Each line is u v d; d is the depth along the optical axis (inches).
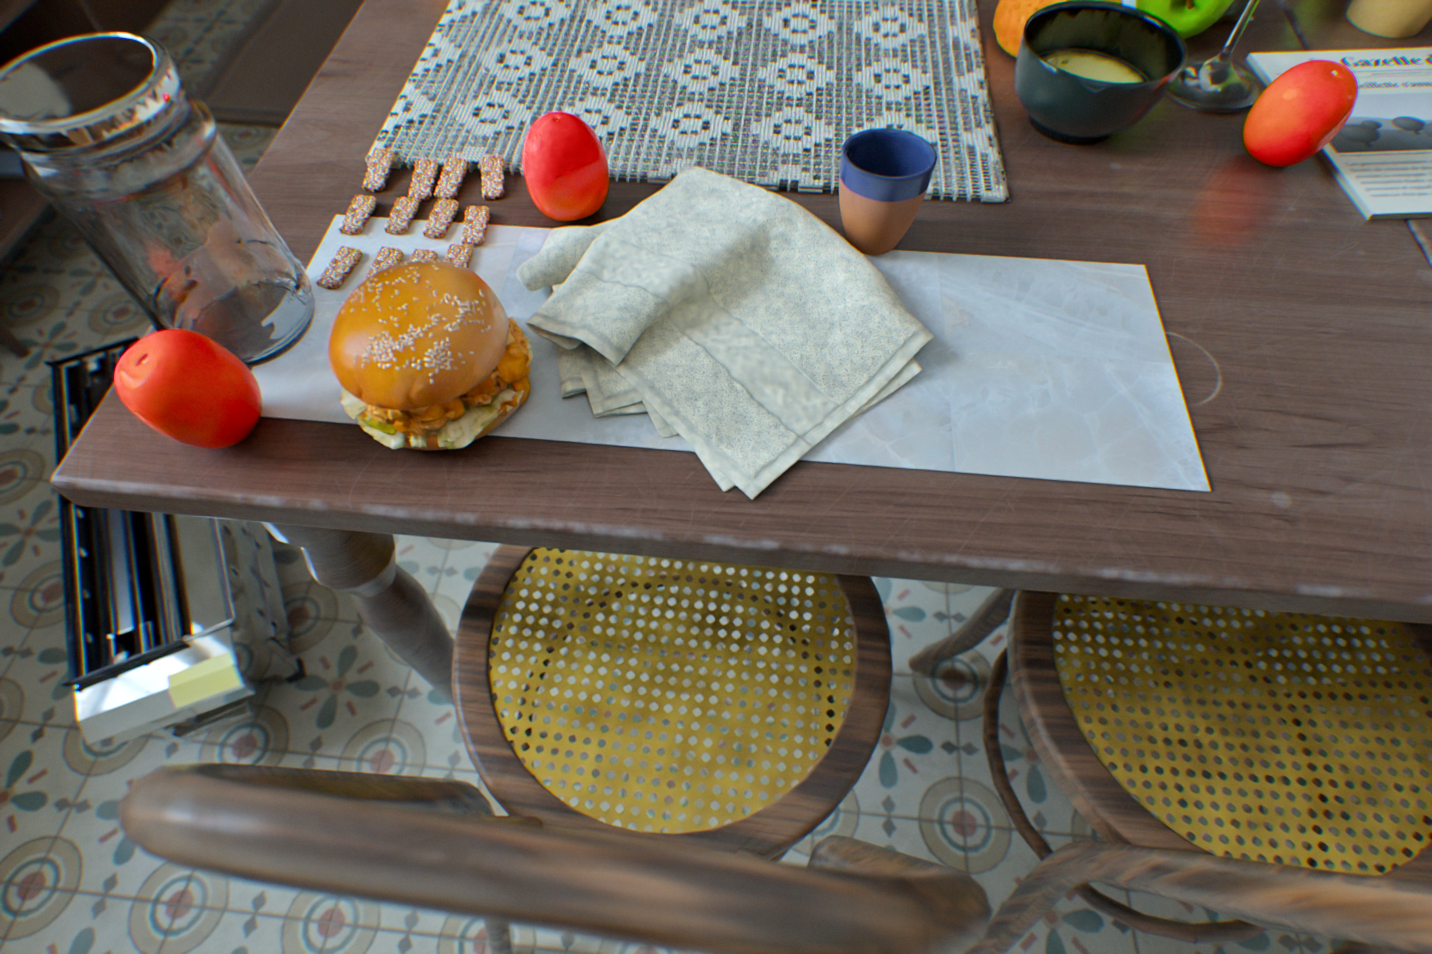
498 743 26.01
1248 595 16.16
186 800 9.60
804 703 26.80
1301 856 24.04
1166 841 24.19
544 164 20.24
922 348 19.43
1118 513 16.87
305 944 38.65
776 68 26.10
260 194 22.98
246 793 9.54
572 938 38.70
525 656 27.80
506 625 28.43
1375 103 24.63
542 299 20.47
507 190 23.00
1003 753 43.37
